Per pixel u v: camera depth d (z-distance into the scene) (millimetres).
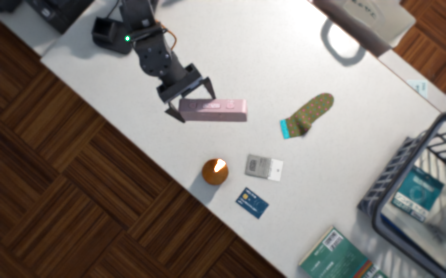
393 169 1060
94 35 1132
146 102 1174
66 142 2054
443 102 1456
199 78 838
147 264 2011
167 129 1168
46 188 2033
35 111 2064
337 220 1156
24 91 2072
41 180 2036
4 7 1281
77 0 1235
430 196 1134
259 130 1173
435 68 2124
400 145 1178
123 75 1179
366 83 1191
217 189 1157
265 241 1147
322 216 1156
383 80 1193
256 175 1158
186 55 1188
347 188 1164
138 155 2056
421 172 1142
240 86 1183
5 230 2011
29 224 2016
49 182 2036
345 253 1128
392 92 1191
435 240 1130
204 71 1185
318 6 1286
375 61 1197
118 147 2057
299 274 1141
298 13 1205
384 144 1177
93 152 2053
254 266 2021
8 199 2024
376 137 1178
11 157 2042
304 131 1160
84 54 1182
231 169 1162
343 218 1157
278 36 1198
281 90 1185
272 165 1163
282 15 1204
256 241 1147
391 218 1133
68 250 2009
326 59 1195
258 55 1192
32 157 2044
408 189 1135
